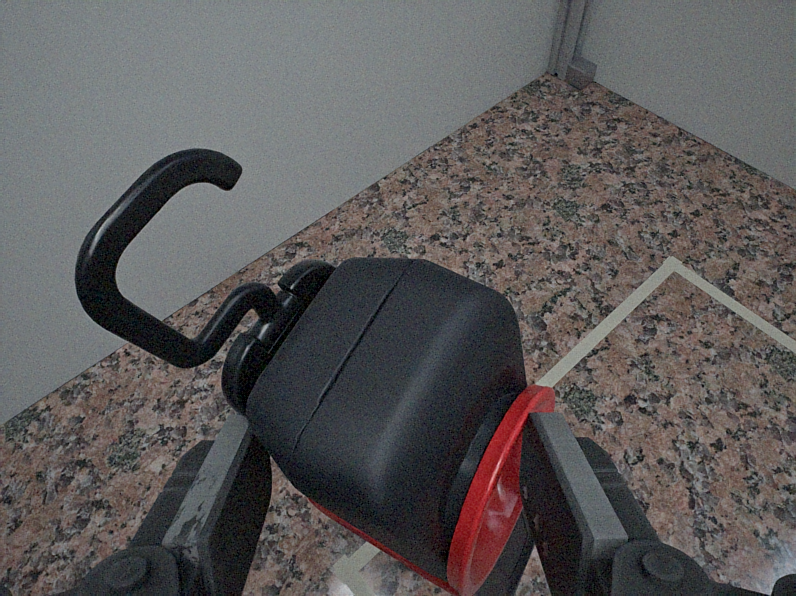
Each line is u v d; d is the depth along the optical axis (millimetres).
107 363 545
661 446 473
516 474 145
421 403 87
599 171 660
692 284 564
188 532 80
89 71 375
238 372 101
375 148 627
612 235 604
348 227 629
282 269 600
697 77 641
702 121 667
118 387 530
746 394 496
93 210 441
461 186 657
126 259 492
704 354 520
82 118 391
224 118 469
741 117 628
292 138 534
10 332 459
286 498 464
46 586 435
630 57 692
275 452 91
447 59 615
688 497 449
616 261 585
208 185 502
